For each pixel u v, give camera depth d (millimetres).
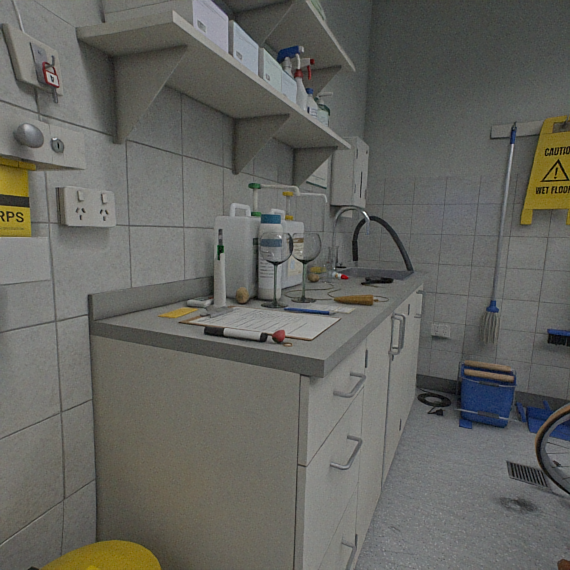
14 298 749
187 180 1158
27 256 627
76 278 861
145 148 1004
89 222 841
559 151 2303
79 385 892
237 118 1332
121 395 883
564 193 2308
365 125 2814
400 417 1880
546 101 2378
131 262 995
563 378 2518
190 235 1191
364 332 921
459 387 2771
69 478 894
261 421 736
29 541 842
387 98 2731
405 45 2643
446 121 2599
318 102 1697
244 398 746
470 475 1861
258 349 719
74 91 822
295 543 742
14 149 593
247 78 977
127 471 907
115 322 883
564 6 2328
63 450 874
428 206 2710
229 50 903
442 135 2619
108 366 888
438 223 2698
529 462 1993
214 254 1222
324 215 2245
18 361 767
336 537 955
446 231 2684
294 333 818
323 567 872
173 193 1109
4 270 599
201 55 856
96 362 903
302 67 1451
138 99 878
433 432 2249
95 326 889
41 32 769
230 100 1148
